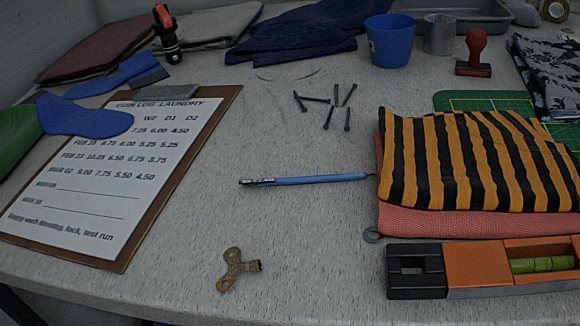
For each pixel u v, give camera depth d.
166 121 0.479
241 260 0.298
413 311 0.242
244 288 0.277
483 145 0.332
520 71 0.462
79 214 0.360
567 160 0.304
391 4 0.616
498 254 0.246
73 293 0.298
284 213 0.332
